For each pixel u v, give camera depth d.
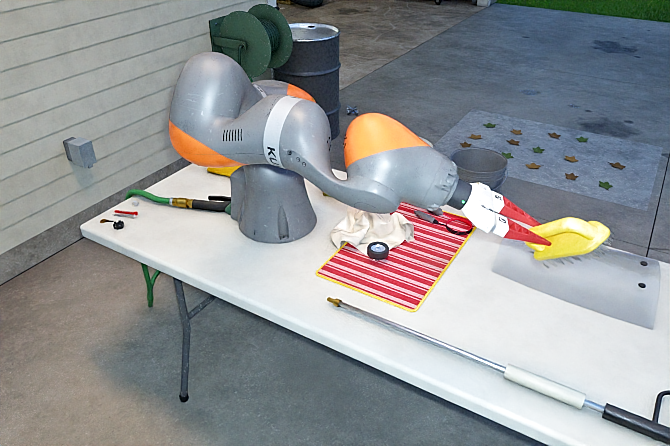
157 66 3.067
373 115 0.944
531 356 1.246
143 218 1.742
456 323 1.337
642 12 7.407
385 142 0.917
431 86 4.958
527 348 1.267
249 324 2.399
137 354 2.253
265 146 1.007
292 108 0.990
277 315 1.377
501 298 1.413
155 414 2.005
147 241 1.635
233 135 1.036
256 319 2.425
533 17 7.200
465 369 1.215
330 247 1.605
